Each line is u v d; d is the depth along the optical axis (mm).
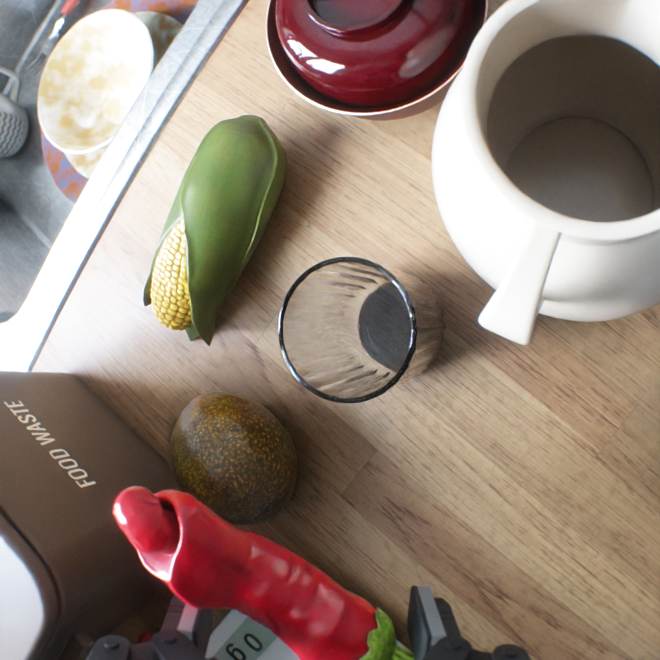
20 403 372
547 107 314
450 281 359
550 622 342
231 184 345
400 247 368
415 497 370
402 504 373
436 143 260
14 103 673
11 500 289
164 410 433
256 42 398
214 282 367
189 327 390
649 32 184
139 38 583
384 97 304
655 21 175
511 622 350
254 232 364
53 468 338
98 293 451
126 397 445
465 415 358
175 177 423
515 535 349
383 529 378
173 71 419
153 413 436
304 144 388
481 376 354
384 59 283
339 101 320
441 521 365
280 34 307
